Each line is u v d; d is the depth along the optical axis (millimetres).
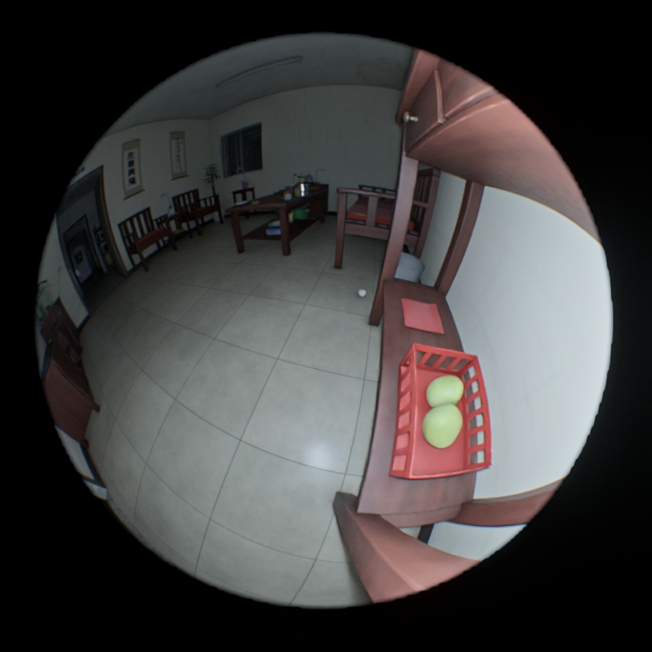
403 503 196
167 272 1473
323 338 886
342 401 659
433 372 415
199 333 879
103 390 452
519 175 82
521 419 173
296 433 562
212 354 786
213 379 691
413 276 895
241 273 1340
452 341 496
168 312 1001
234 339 862
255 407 623
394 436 308
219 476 398
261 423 579
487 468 197
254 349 825
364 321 976
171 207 1812
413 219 1212
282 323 953
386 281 728
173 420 513
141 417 464
